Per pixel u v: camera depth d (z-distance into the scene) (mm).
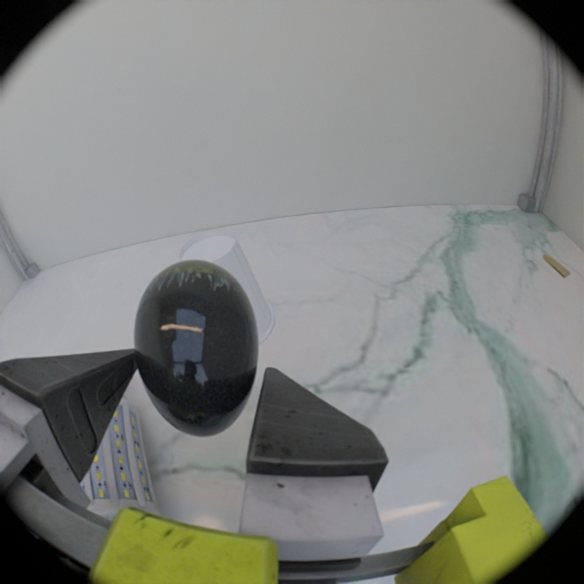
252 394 210
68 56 192
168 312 76
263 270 328
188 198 389
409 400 187
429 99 292
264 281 312
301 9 212
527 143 312
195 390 71
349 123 325
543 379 164
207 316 79
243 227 414
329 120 322
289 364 228
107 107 271
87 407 59
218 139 332
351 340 238
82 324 295
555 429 127
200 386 72
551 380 160
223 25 222
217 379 74
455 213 383
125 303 315
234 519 134
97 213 385
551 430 129
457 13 185
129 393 216
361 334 241
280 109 310
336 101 304
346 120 322
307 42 246
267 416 58
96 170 334
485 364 194
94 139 300
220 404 74
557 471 100
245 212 412
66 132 278
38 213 361
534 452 123
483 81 256
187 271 87
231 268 204
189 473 161
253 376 88
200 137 328
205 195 388
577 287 228
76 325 295
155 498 130
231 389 77
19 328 306
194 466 166
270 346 244
